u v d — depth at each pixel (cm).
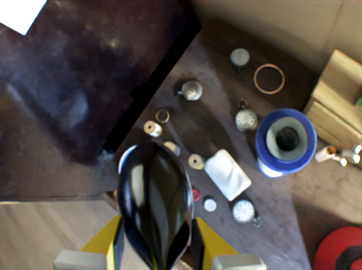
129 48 52.0
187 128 57.1
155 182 15.2
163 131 58.7
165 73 69.3
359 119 33.1
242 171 48.7
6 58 30.5
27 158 44.4
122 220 13.8
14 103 35.9
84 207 155.1
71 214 157.3
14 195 45.8
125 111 64.2
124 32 48.0
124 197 15.3
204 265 11.3
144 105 70.0
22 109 37.9
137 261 138.4
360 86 33.3
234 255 9.5
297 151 26.6
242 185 46.3
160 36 58.0
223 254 10.3
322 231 44.5
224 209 51.6
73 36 38.7
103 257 8.9
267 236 47.9
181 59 60.7
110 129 63.2
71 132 51.8
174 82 60.1
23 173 45.3
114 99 57.9
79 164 60.2
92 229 150.7
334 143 43.8
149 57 59.4
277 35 49.5
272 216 48.4
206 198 53.1
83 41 41.1
